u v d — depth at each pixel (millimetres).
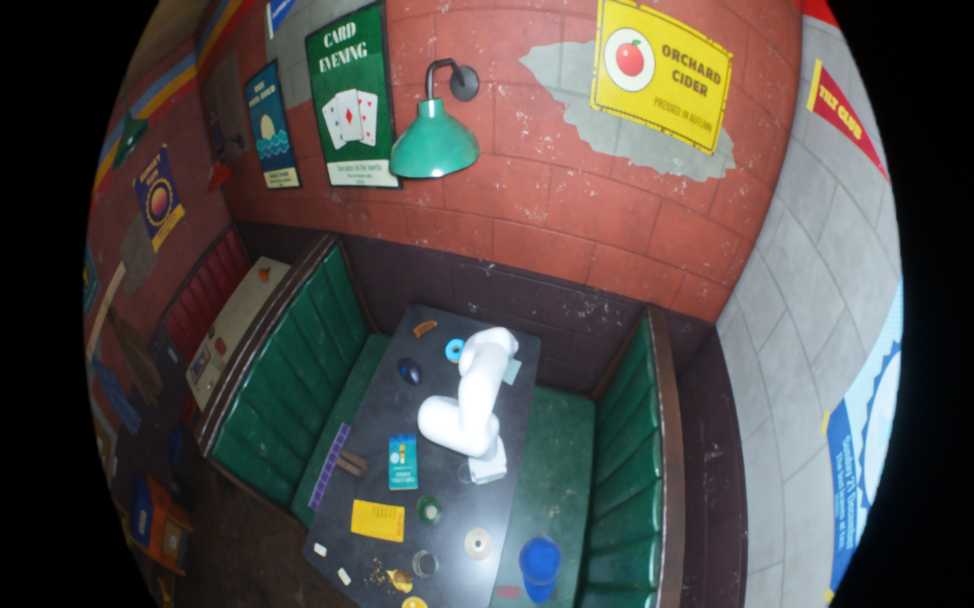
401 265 1265
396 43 654
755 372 578
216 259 1402
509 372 1134
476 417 502
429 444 943
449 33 615
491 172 870
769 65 281
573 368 1344
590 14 487
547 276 1059
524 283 1115
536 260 1030
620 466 880
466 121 783
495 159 838
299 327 1041
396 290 1389
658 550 468
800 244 373
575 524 997
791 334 409
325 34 623
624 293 988
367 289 1468
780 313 475
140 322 545
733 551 413
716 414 775
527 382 1112
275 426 886
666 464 590
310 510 939
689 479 843
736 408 652
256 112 863
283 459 921
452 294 1279
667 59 475
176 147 706
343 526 713
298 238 1400
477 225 1014
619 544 679
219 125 954
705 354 949
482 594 628
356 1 556
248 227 1549
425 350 1201
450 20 589
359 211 1133
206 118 921
